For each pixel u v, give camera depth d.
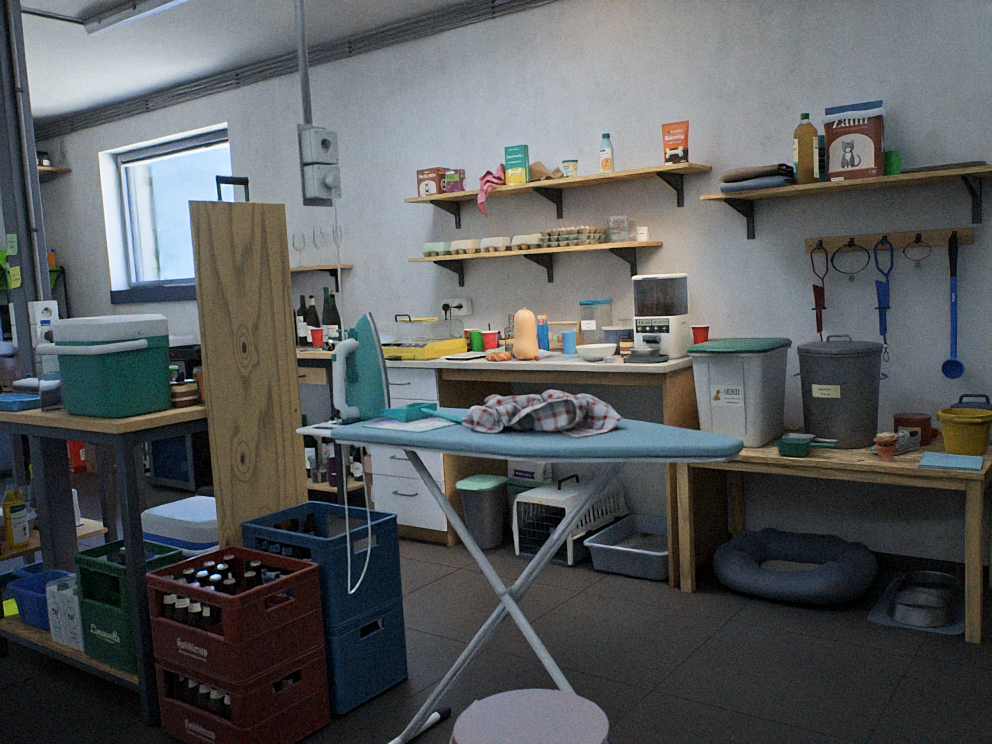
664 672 2.729
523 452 1.800
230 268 2.710
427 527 4.155
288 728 2.388
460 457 4.171
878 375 3.174
